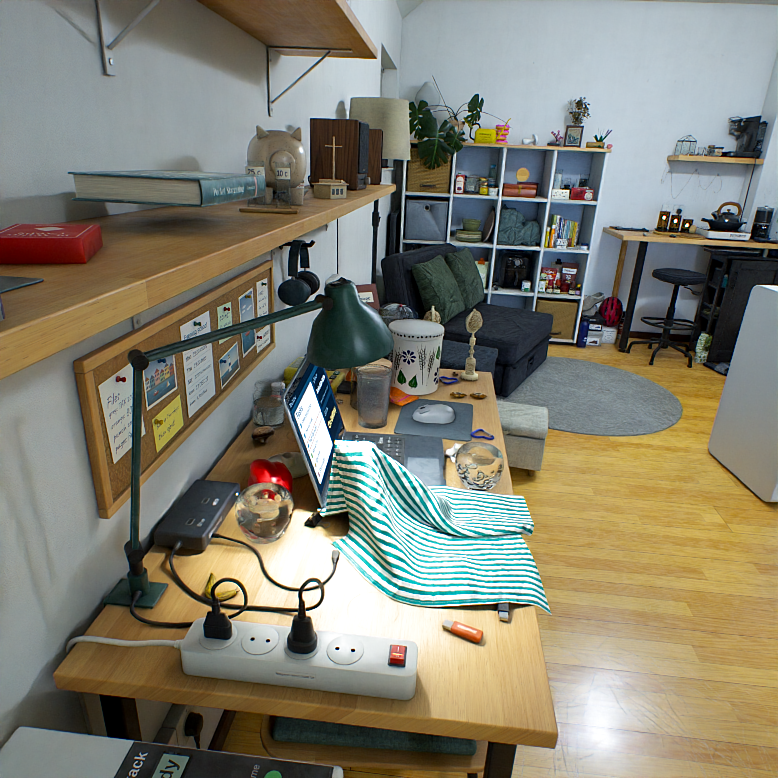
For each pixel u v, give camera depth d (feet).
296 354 6.073
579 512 7.847
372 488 2.866
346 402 4.858
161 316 3.012
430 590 2.704
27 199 2.023
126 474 2.759
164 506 3.275
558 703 5.028
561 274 15.230
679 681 5.306
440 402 4.928
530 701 2.221
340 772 1.835
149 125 2.792
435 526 3.155
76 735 1.906
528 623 2.600
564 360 13.952
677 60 13.742
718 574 6.760
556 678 5.273
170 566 2.799
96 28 2.330
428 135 13.409
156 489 3.162
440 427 4.462
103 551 2.683
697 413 11.312
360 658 2.217
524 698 2.232
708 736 4.799
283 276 5.345
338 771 1.835
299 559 2.939
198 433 3.673
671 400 11.815
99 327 1.147
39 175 2.073
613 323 15.546
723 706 5.078
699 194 14.765
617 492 8.383
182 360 3.269
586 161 14.675
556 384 12.380
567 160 14.708
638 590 6.437
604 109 14.266
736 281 13.620
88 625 2.608
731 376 9.127
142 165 2.758
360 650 2.248
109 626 2.471
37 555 2.224
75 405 2.387
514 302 16.170
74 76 2.219
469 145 13.572
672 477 8.875
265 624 2.357
